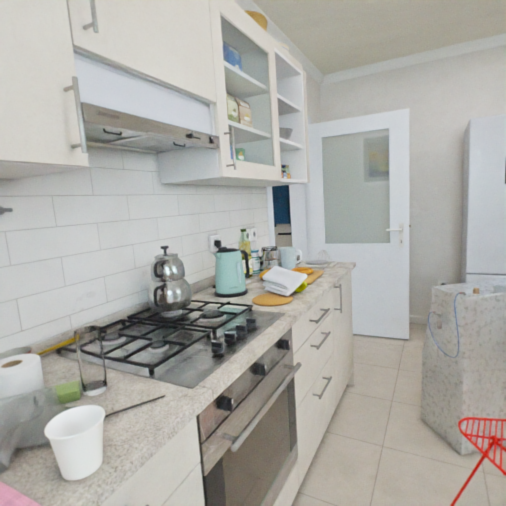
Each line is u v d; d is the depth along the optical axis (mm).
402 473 1627
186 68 1164
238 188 2110
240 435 887
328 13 2329
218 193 1917
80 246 1176
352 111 3472
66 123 790
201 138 1238
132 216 1376
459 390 1688
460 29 2676
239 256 1626
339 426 1991
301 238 3431
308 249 3416
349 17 2397
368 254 3124
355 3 2228
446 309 1730
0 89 670
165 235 1545
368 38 2734
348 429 1961
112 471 574
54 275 1097
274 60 1792
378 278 3119
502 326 1655
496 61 2885
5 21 677
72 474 557
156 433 664
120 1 921
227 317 1303
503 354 1678
